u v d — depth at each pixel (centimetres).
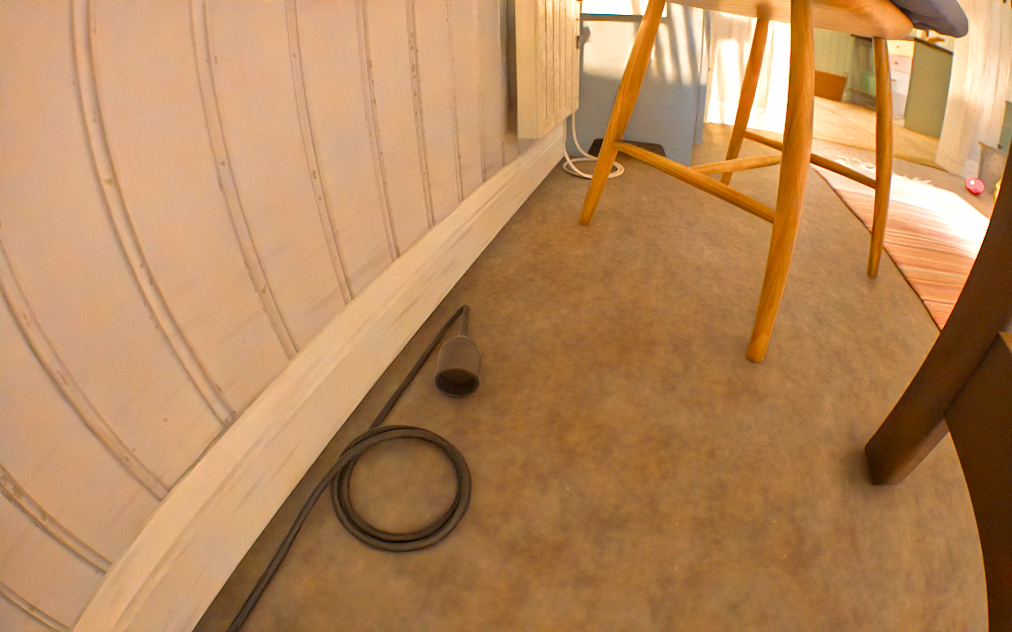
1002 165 99.7
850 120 229.6
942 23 27.3
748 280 58.7
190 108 19.0
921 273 56.5
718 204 84.9
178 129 18.5
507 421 38.1
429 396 40.8
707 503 28.7
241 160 24.2
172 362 19.6
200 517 18.8
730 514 27.4
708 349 46.0
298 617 18.4
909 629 11.6
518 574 24.4
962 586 11.8
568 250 67.8
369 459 33.3
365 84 36.1
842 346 43.8
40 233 10.0
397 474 32.1
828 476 28.4
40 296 10.0
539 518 28.8
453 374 41.4
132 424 15.8
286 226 29.6
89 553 8.8
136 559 12.2
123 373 15.6
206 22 18.3
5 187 7.2
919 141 201.3
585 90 105.3
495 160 71.6
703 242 69.7
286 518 26.3
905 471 23.8
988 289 16.8
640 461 33.4
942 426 20.4
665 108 101.2
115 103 13.6
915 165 134.4
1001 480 10.4
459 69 53.4
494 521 28.6
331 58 30.7
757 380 40.8
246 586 19.4
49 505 7.3
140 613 9.8
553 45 69.4
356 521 26.8
